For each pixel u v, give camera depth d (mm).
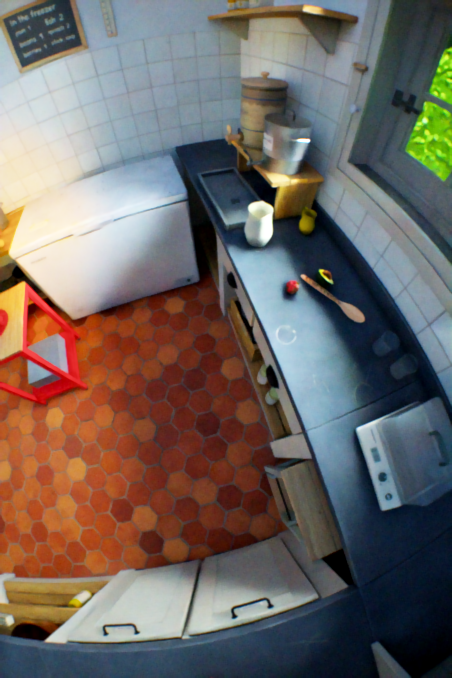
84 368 1732
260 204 898
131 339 1817
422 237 573
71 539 1215
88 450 1476
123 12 667
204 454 1453
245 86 766
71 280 1514
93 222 1199
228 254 1014
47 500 1322
